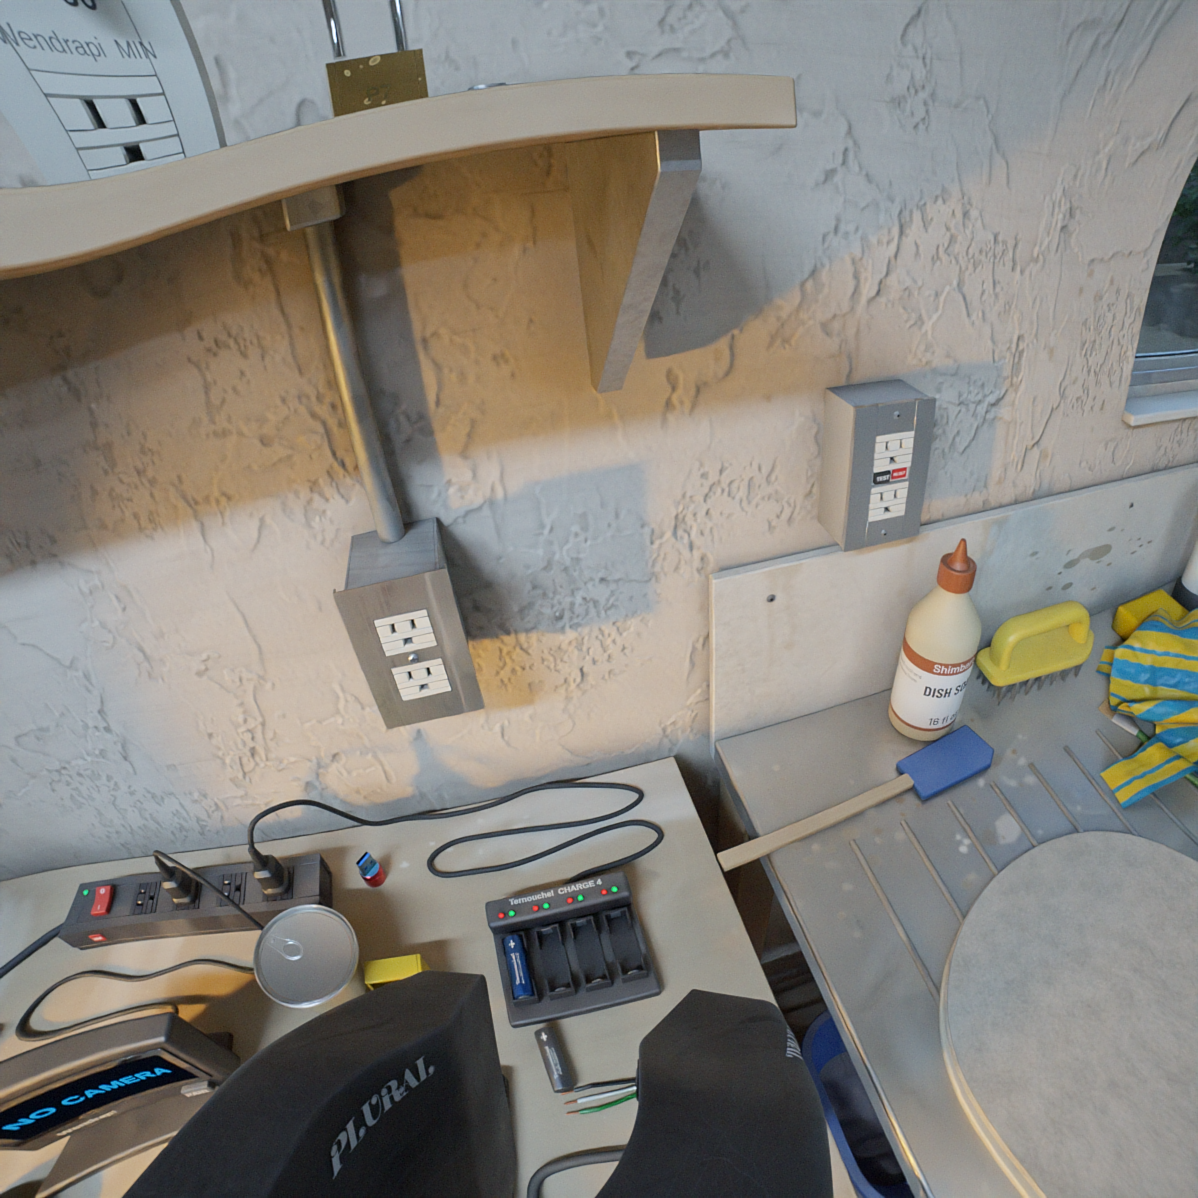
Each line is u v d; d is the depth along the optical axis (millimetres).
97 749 495
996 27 351
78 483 377
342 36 209
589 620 548
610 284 313
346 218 346
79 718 473
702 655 598
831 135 379
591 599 537
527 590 518
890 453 472
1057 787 534
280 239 341
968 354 496
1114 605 724
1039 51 365
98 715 477
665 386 456
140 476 391
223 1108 66
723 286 426
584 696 591
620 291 298
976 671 670
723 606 554
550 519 490
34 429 348
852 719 641
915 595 606
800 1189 56
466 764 603
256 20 271
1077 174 422
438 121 159
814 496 535
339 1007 97
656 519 512
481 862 551
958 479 563
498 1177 108
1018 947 411
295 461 419
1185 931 391
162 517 411
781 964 1057
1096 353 525
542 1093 385
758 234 410
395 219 355
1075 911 422
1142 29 375
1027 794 536
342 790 586
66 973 449
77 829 538
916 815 542
